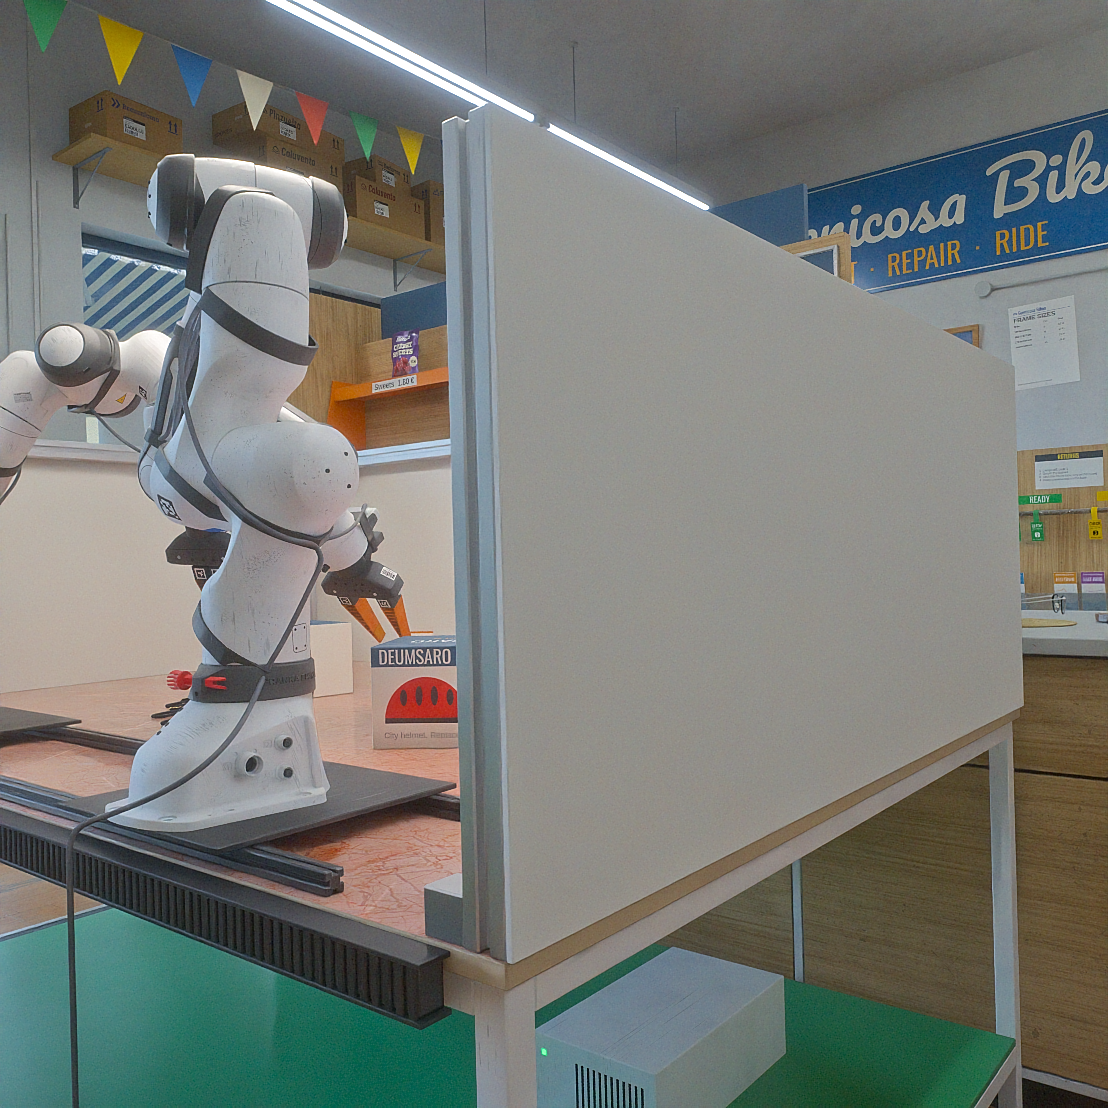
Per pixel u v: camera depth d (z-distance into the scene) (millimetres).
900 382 1239
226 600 1003
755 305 940
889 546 1198
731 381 901
